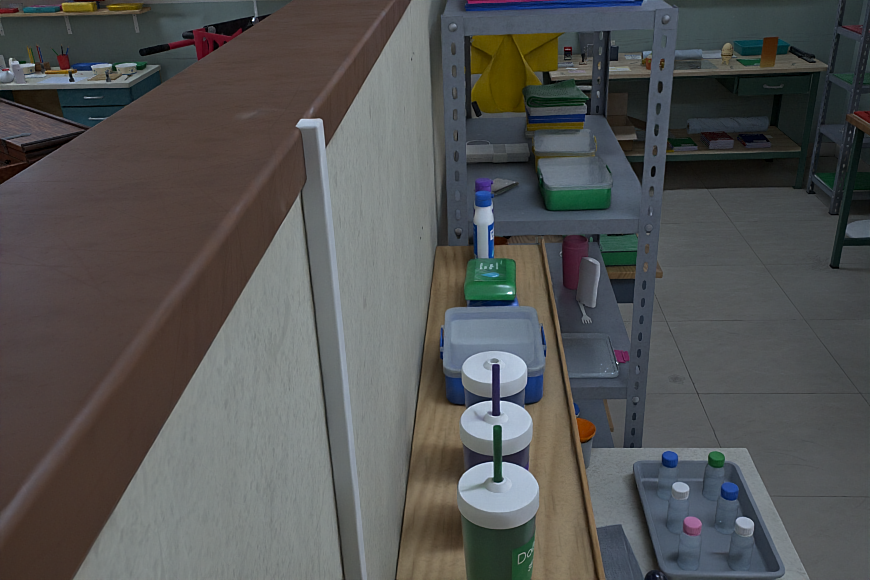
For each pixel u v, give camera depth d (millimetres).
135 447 211
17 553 159
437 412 1071
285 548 382
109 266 261
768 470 2828
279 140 385
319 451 461
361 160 633
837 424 3047
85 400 192
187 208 306
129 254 269
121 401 204
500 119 2274
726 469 1632
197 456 268
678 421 3097
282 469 378
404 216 967
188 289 251
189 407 261
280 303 377
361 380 618
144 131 408
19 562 160
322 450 469
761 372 3379
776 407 3156
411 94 1085
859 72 4519
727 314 3831
